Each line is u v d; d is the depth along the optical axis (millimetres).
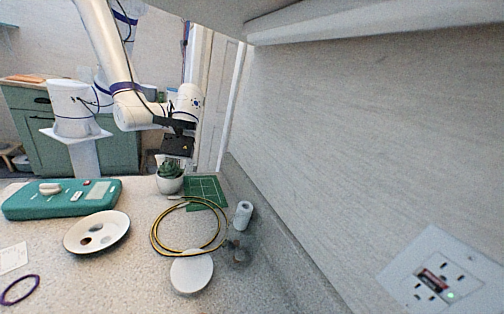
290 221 377
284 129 395
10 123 1582
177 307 285
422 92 190
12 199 350
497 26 148
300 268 321
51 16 1389
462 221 165
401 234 206
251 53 531
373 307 233
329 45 292
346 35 175
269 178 447
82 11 528
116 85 536
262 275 367
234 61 1430
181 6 326
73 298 265
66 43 1496
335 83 282
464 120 164
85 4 525
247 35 314
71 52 1535
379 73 226
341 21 157
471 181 160
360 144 248
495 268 146
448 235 170
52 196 379
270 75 443
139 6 707
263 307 315
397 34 209
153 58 1820
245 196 519
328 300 269
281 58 404
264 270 378
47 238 332
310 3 181
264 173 468
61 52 1508
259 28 271
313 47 321
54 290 268
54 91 797
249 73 542
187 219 452
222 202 540
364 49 243
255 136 510
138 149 1846
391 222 215
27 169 1538
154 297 290
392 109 214
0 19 1291
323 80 302
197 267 335
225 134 695
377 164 229
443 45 176
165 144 546
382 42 223
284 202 395
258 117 495
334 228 284
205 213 486
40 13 1358
